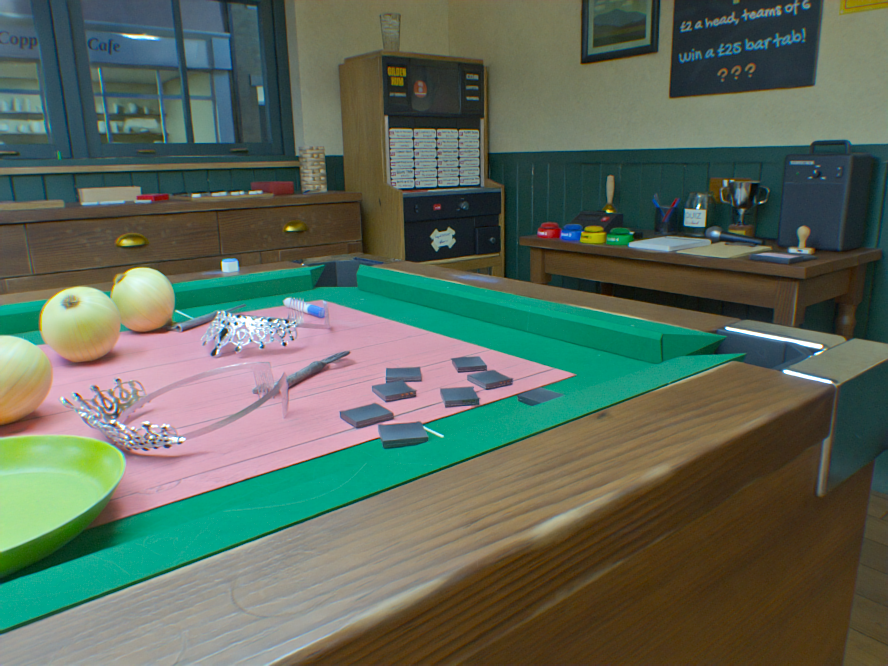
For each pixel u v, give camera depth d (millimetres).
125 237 2184
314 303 1188
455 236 2966
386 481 443
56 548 426
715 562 544
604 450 483
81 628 305
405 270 1280
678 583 511
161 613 315
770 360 774
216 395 727
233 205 2381
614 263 2168
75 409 580
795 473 615
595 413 553
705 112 2330
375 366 820
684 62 2335
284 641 296
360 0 2929
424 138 2891
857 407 658
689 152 2395
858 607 1571
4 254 1992
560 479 440
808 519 658
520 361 829
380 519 395
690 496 476
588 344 888
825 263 1735
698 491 482
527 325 968
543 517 394
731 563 564
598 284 2825
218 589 332
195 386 758
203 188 2657
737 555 569
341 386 749
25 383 626
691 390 602
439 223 2896
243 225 2439
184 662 284
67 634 302
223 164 2659
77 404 707
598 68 2633
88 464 531
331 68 2903
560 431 517
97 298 838
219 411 680
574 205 2848
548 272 2395
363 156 2872
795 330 793
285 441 605
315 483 442
